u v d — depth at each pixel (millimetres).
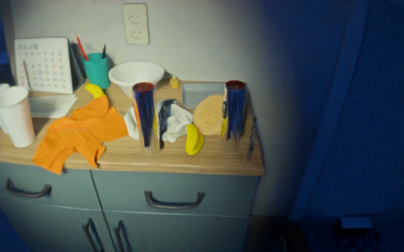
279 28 821
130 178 630
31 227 787
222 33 836
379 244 1232
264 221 1338
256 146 643
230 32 833
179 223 721
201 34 840
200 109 682
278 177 1179
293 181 1190
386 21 779
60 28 840
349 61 847
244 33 834
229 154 617
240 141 657
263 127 1031
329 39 833
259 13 799
